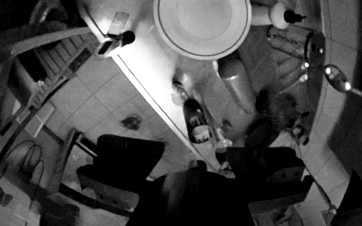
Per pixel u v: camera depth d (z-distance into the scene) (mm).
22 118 921
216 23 275
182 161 2144
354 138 268
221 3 248
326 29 257
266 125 609
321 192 308
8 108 650
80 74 1099
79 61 888
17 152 723
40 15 289
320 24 259
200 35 288
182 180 51
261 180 65
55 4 303
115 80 1223
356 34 137
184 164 2207
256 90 479
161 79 395
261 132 632
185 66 385
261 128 613
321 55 209
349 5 105
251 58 401
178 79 405
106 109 1378
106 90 1259
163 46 342
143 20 293
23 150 819
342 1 122
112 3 248
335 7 163
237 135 608
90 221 1160
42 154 1077
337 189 389
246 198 69
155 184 55
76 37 440
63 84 884
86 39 462
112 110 1400
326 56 324
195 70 397
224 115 520
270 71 441
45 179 949
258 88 476
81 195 970
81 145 1357
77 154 1228
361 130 222
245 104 409
